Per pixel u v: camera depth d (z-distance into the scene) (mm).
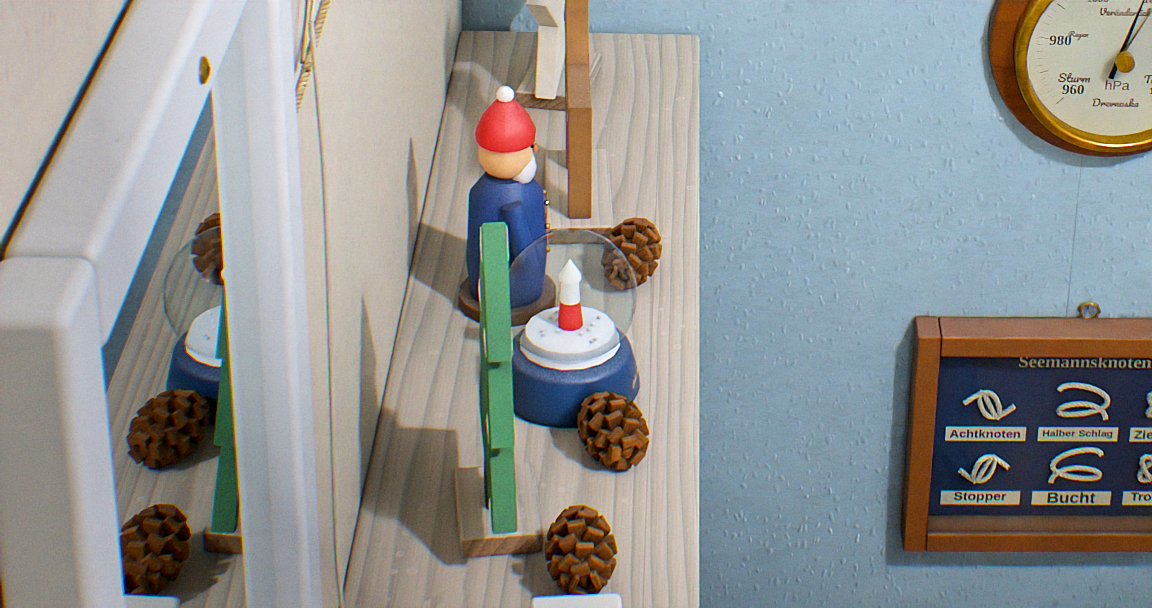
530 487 1213
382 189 1285
